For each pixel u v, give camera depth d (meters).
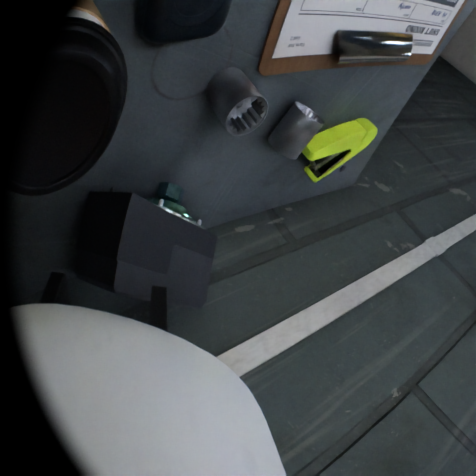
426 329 0.436
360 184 0.560
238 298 0.327
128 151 0.201
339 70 0.315
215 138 0.268
